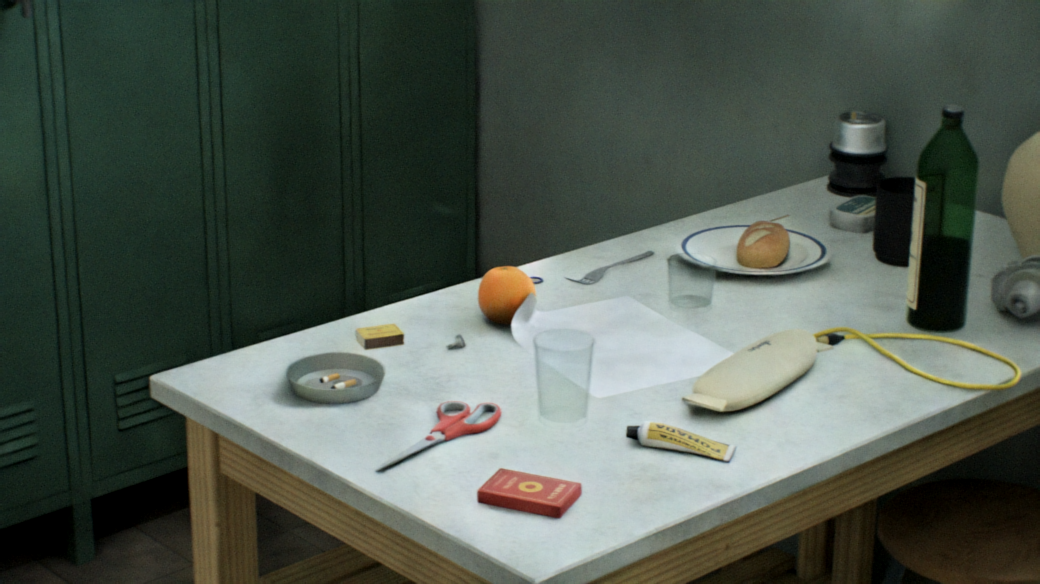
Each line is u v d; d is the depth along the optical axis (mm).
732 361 2503
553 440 2406
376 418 2460
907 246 2947
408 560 2316
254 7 3636
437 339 2694
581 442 2401
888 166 3342
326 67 3776
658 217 3764
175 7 3528
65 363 3572
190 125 3613
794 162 3489
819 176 3455
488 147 4074
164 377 2571
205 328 3751
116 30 3464
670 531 2215
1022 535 2832
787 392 2541
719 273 2934
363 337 2656
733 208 3206
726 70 3556
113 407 3663
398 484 2295
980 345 2689
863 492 2503
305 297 3887
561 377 2580
